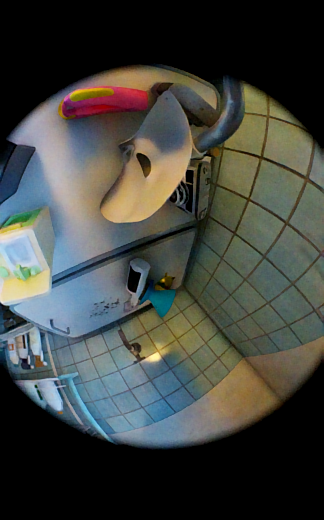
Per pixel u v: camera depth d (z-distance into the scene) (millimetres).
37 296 94
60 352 398
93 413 202
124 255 312
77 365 375
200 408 261
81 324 408
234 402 248
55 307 275
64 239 194
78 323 392
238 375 355
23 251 92
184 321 585
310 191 101
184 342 508
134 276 324
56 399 158
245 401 233
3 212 86
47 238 132
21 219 105
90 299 346
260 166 172
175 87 57
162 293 416
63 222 175
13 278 88
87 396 268
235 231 313
